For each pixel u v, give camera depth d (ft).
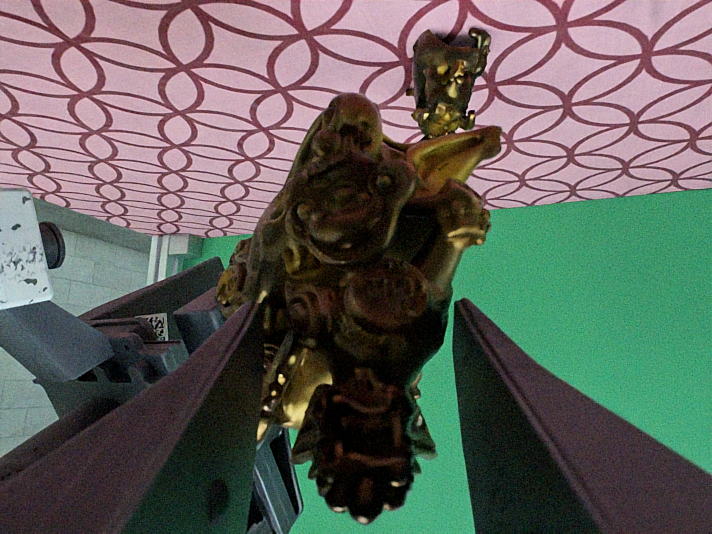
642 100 1.345
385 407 0.273
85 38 1.156
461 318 0.308
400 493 0.258
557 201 2.129
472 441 0.287
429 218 0.344
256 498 0.660
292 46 1.163
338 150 0.323
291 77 1.286
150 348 0.596
